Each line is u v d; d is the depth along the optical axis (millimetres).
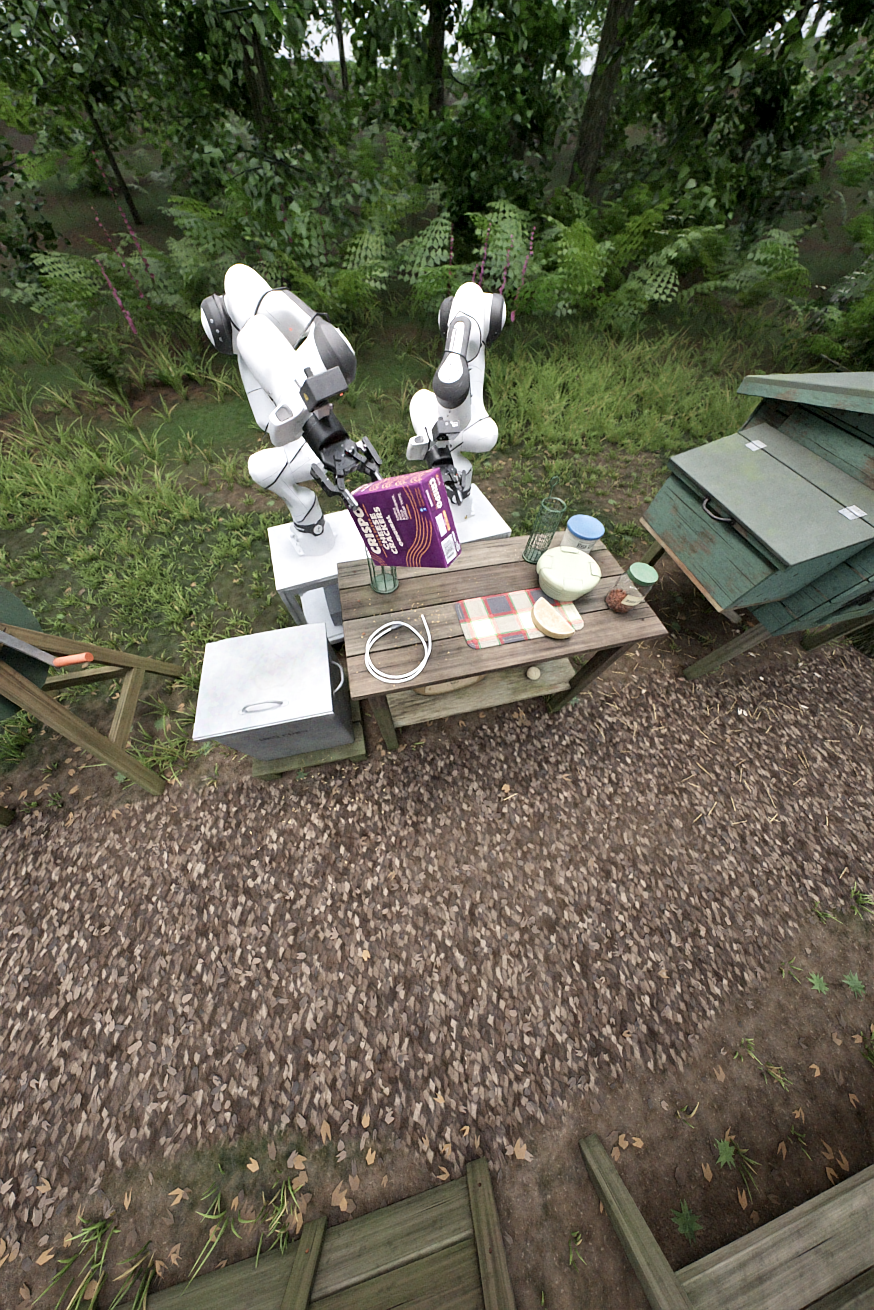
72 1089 863
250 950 1041
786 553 856
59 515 2253
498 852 1205
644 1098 870
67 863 1155
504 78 3872
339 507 2287
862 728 1466
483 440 1052
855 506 853
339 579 932
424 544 562
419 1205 753
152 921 1073
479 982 1007
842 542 824
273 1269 691
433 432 798
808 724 1475
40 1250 722
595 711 1504
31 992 967
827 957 1031
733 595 1031
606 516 2283
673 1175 797
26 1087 861
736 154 7004
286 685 959
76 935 1046
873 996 978
